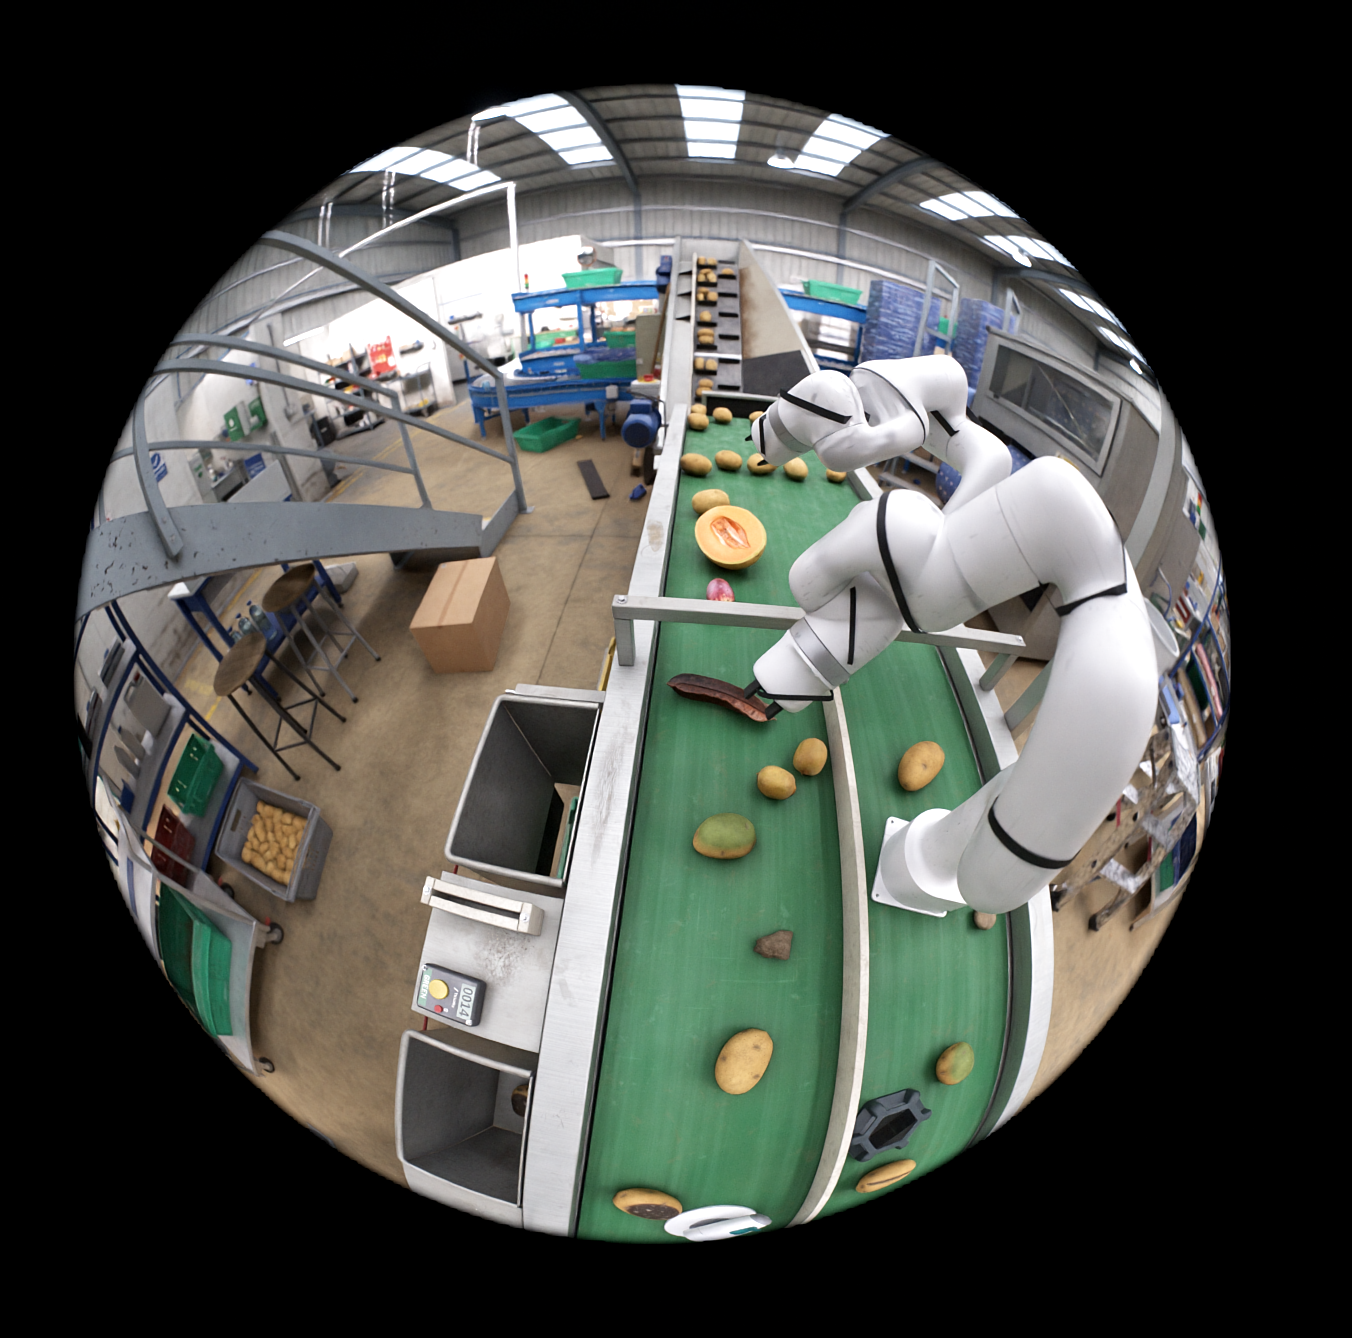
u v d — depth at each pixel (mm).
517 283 3280
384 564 2428
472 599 1650
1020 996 271
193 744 1154
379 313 4039
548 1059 292
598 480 2989
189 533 524
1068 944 768
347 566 2341
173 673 1734
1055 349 5854
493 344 7100
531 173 4378
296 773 1403
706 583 855
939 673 687
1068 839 141
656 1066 321
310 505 973
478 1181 152
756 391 2183
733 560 827
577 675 1768
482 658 1722
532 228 6801
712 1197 164
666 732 626
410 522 1556
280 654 1904
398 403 2035
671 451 1231
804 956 404
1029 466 170
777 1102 274
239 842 1056
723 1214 126
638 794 562
